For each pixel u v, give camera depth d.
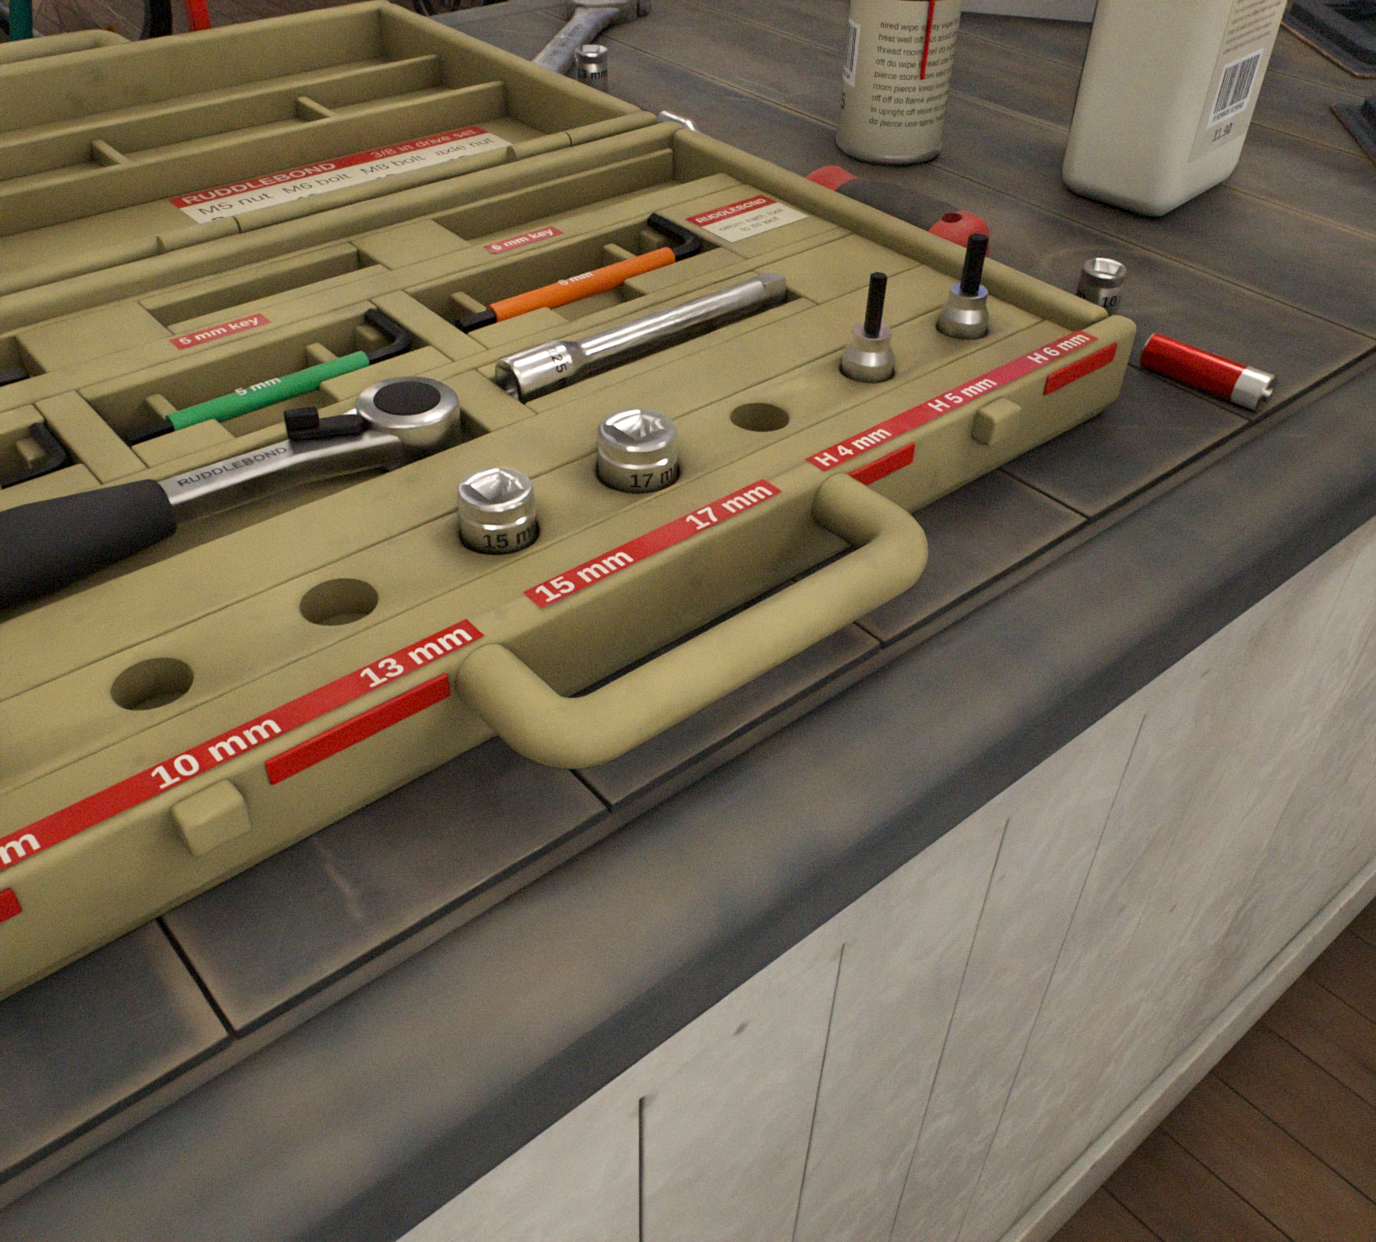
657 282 0.488
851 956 0.478
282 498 0.385
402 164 0.633
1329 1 0.903
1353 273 0.582
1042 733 0.373
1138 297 0.557
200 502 0.362
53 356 0.432
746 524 0.360
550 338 0.451
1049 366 0.430
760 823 0.320
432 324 0.457
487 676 0.306
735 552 0.363
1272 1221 1.130
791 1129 0.534
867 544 0.353
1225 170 0.641
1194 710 0.610
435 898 0.300
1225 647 0.537
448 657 0.309
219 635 0.324
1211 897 0.872
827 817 0.324
